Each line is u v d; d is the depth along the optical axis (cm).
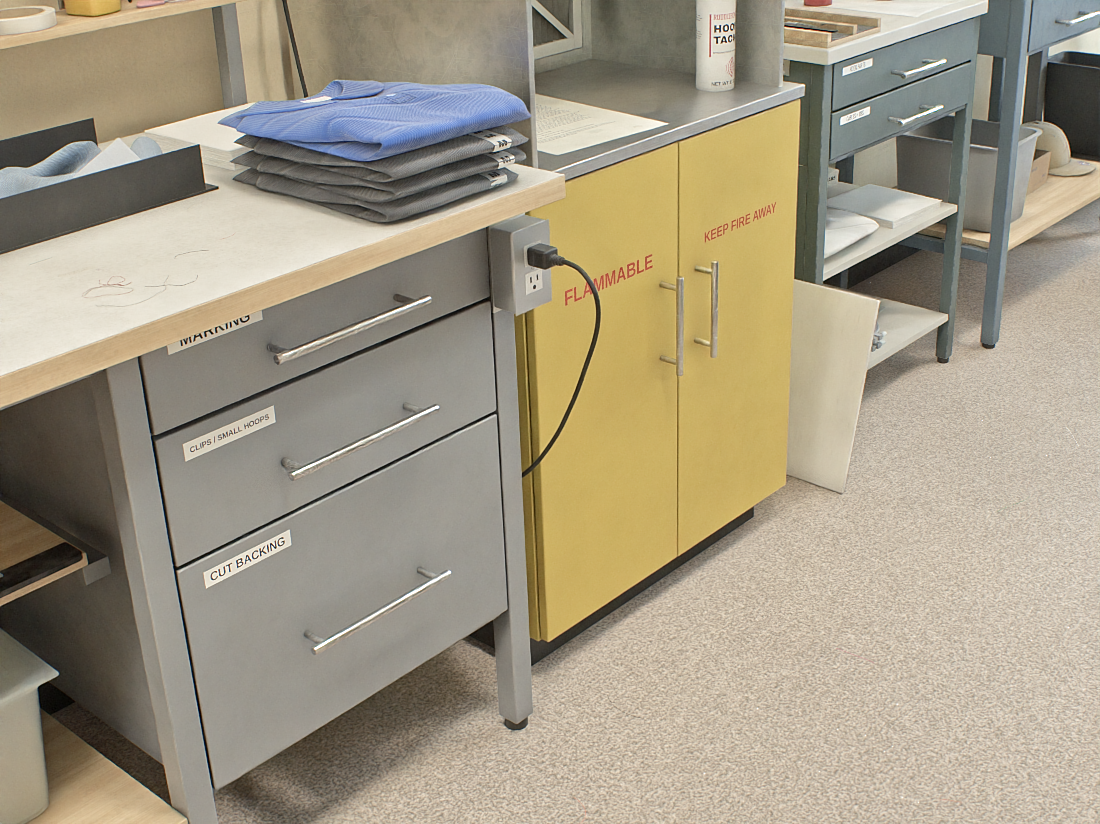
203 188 187.9
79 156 191.8
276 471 176.1
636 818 209.8
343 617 191.7
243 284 156.7
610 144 217.3
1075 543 273.4
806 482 299.2
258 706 184.4
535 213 205.7
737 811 210.3
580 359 222.3
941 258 416.9
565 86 252.7
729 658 244.6
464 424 199.5
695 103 238.3
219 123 189.6
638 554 248.7
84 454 174.6
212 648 175.9
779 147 247.9
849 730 226.0
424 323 190.2
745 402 261.6
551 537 228.9
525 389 218.1
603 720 230.7
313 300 173.3
